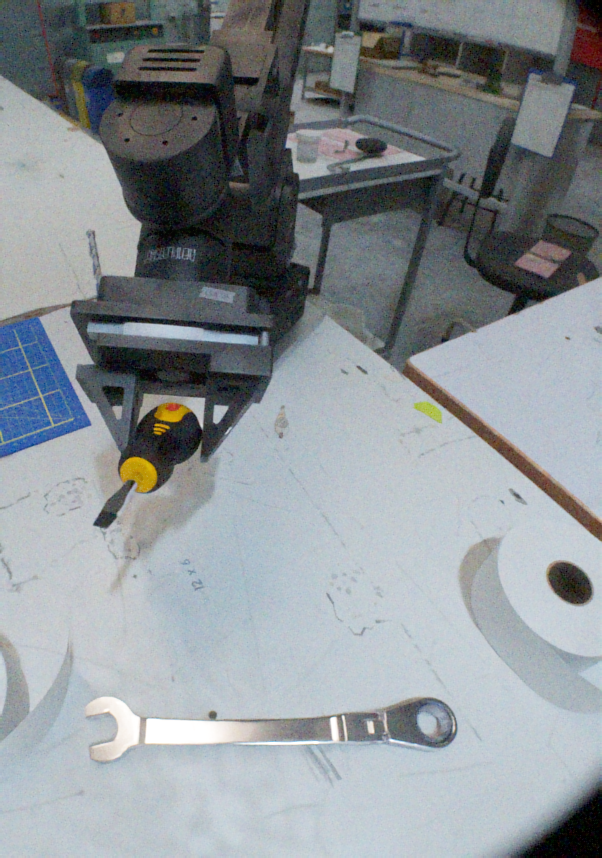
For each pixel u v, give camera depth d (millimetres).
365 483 427
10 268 720
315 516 402
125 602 349
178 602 349
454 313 2026
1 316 624
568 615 285
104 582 360
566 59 1606
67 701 298
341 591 354
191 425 250
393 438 466
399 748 276
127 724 279
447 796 254
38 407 495
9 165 1101
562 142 2025
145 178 221
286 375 535
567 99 1650
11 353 561
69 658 319
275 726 280
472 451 453
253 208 312
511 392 515
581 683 259
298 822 249
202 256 260
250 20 317
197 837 244
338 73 2642
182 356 238
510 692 296
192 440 247
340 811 252
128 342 233
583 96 4417
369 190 1143
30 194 950
